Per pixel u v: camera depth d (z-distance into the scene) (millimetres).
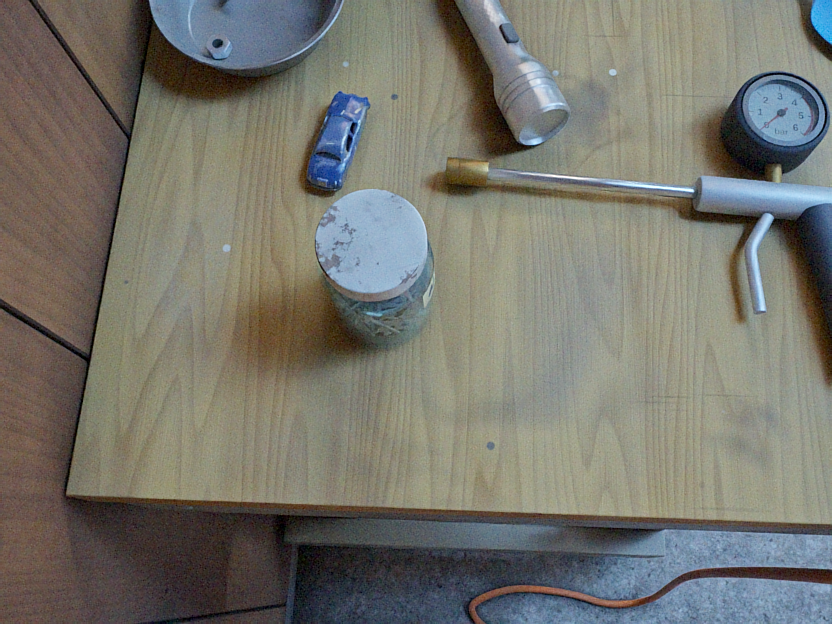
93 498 526
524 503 510
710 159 590
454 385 536
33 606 485
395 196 465
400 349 544
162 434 526
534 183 569
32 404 476
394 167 590
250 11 632
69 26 506
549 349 543
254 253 568
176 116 605
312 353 544
